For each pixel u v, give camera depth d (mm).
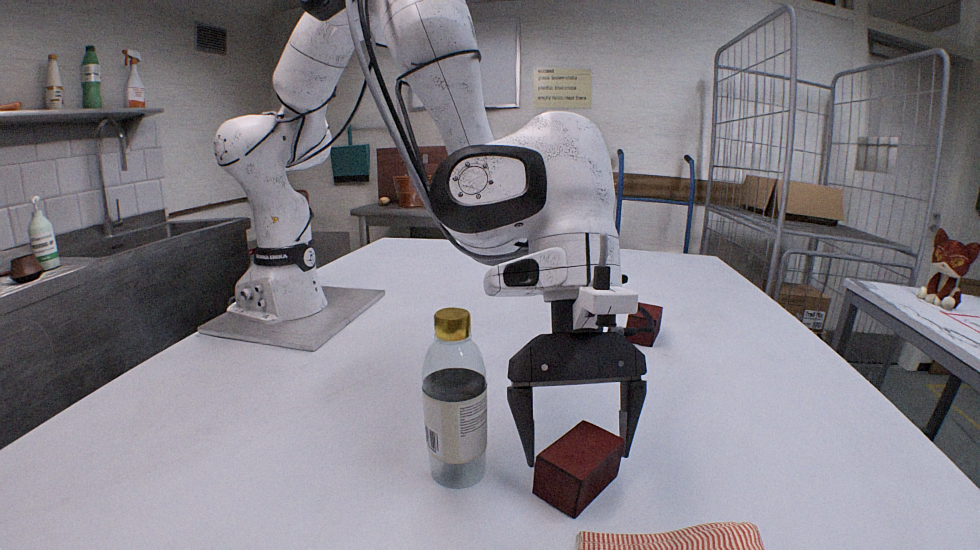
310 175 2368
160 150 1527
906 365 1931
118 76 1212
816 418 442
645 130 1904
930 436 1070
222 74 1809
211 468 369
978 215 1494
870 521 272
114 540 254
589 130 360
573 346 364
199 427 433
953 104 1407
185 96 1606
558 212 355
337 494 359
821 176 1744
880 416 422
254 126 590
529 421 360
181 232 1575
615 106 1895
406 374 584
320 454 412
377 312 814
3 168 826
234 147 572
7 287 665
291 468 387
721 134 1818
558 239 350
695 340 687
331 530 316
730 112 1767
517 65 1908
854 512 288
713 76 1724
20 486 273
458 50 410
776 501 325
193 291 1258
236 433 431
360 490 366
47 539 229
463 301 877
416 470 398
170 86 1500
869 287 966
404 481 382
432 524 332
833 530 275
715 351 644
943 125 859
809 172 1757
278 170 646
